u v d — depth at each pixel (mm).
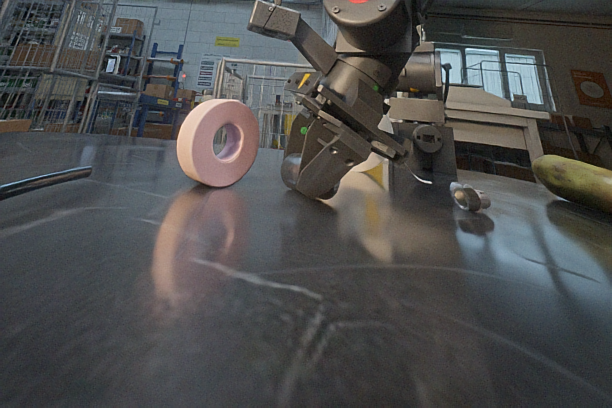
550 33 6775
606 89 6438
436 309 142
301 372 104
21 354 116
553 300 183
